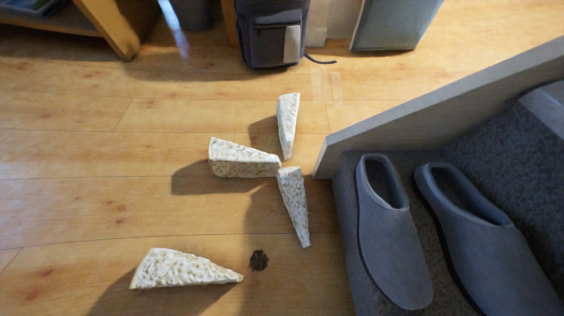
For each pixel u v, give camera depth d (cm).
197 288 48.2
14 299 48.5
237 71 94.3
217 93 85.6
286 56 84.7
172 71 92.7
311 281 49.3
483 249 31.6
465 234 33.4
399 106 38.7
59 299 48.0
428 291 29.9
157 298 47.3
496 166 37.5
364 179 37.9
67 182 62.3
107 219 56.6
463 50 105.1
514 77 30.9
